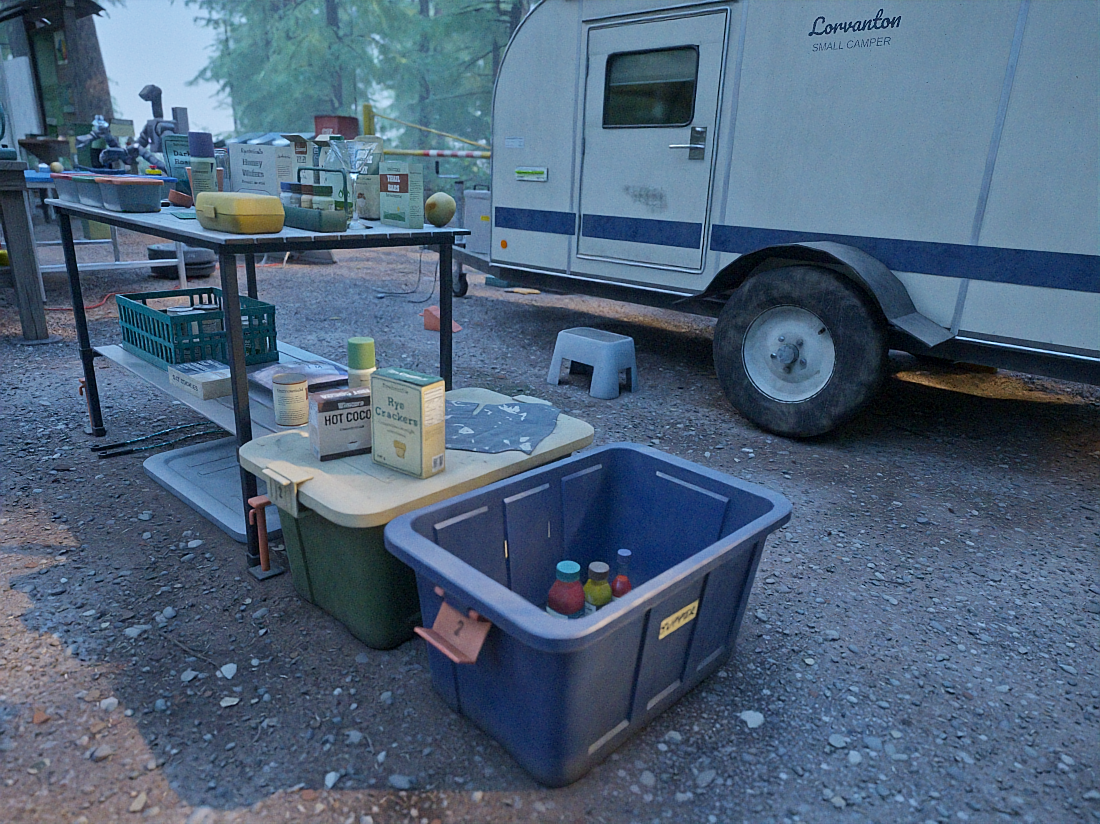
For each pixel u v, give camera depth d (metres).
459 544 1.252
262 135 10.321
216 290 2.380
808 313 2.452
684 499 1.430
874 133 2.353
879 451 2.499
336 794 1.047
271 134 10.188
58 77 7.420
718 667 1.344
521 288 5.538
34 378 2.853
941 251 2.286
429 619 1.176
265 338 2.169
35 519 1.779
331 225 1.519
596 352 2.923
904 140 2.297
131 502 1.889
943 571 1.735
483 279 5.912
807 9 2.417
